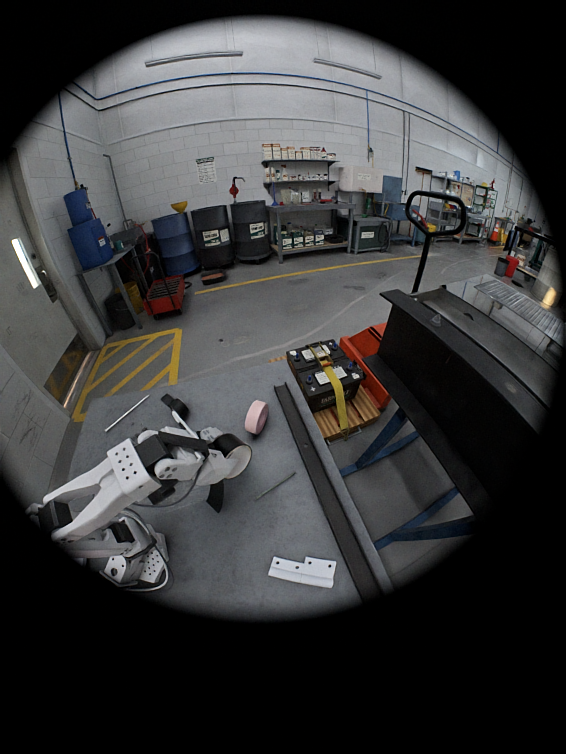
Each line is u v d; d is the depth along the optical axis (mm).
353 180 2975
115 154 2274
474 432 308
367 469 863
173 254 2907
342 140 2922
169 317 2285
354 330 1794
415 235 3661
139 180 2626
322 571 182
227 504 294
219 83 2045
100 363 1714
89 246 1563
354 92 2377
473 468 293
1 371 696
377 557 184
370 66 2036
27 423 784
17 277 986
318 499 288
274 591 166
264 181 3137
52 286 1342
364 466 850
